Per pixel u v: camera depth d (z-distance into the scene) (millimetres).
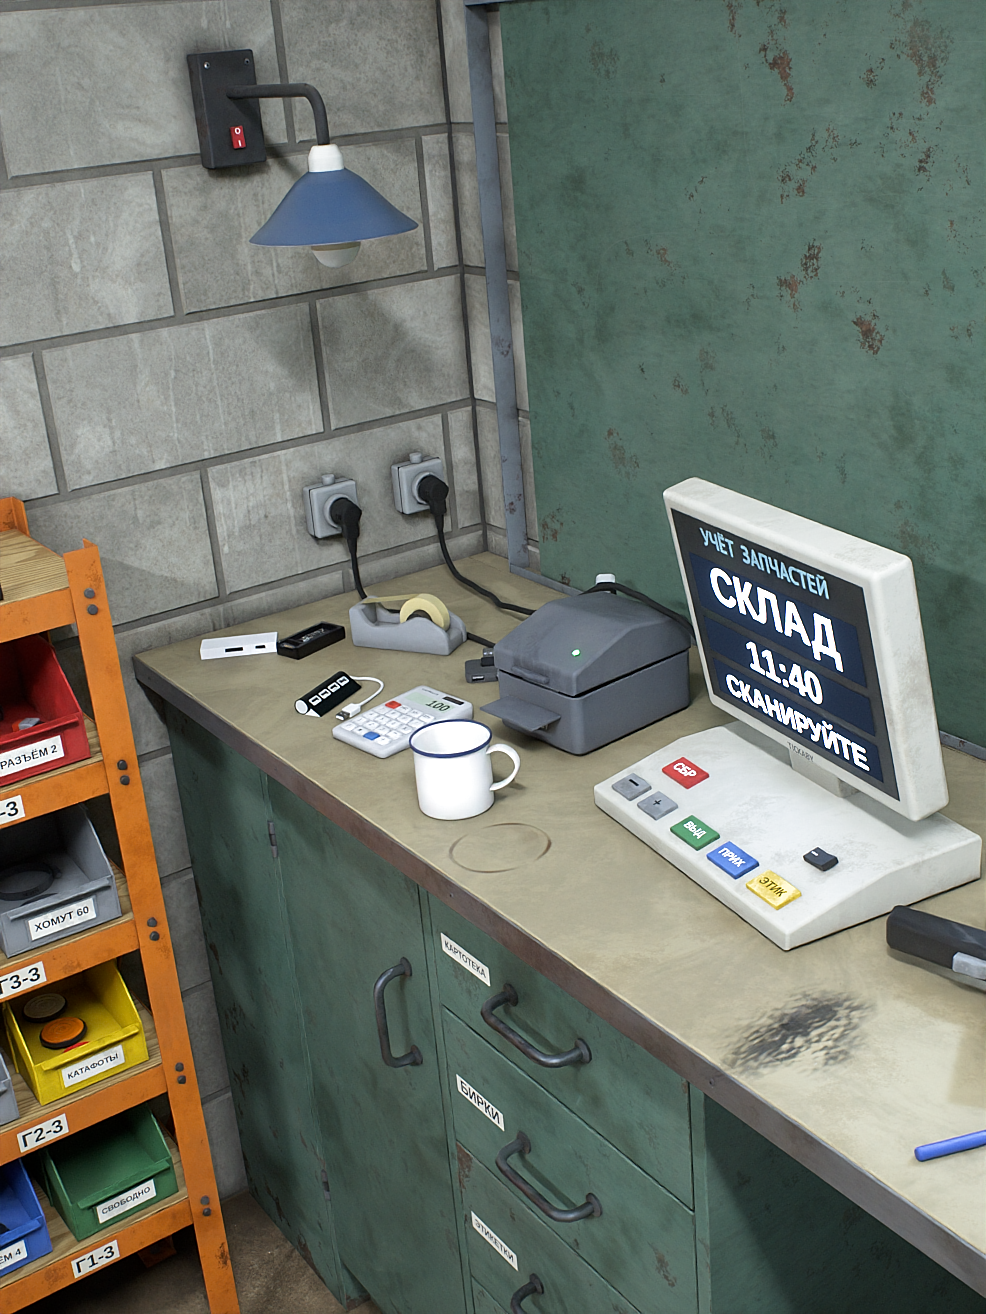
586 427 2105
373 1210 2068
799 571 1372
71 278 1984
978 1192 1072
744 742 1640
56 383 2009
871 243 1604
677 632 1799
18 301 1954
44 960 1883
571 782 1696
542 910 1457
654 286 1907
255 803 2013
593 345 2041
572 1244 1597
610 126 1893
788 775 1562
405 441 2332
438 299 2299
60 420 2025
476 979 1612
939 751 1370
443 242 2277
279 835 1972
